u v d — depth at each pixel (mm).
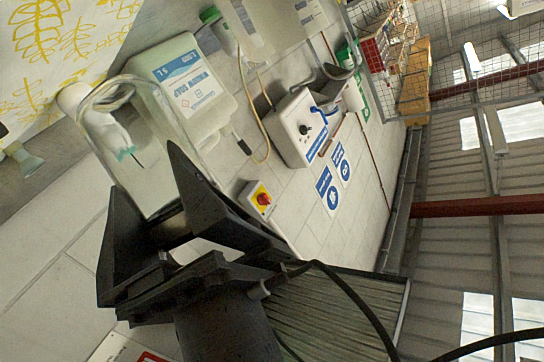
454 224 2543
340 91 1147
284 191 1042
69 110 322
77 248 481
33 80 231
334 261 1366
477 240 2256
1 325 365
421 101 2446
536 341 1414
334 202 1367
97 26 228
